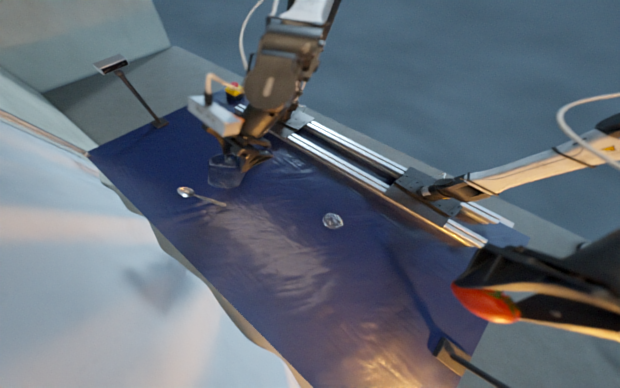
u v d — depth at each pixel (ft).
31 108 3.800
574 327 0.603
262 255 1.754
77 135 4.686
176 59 7.894
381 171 2.226
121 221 1.503
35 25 5.474
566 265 0.584
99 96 6.665
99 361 0.583
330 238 1.833
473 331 1.473
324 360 1.388
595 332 0.576
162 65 7.665
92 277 0.884
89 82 7.080
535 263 0.615
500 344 3.271
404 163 5.211
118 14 6.438
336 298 1.583
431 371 1.358
